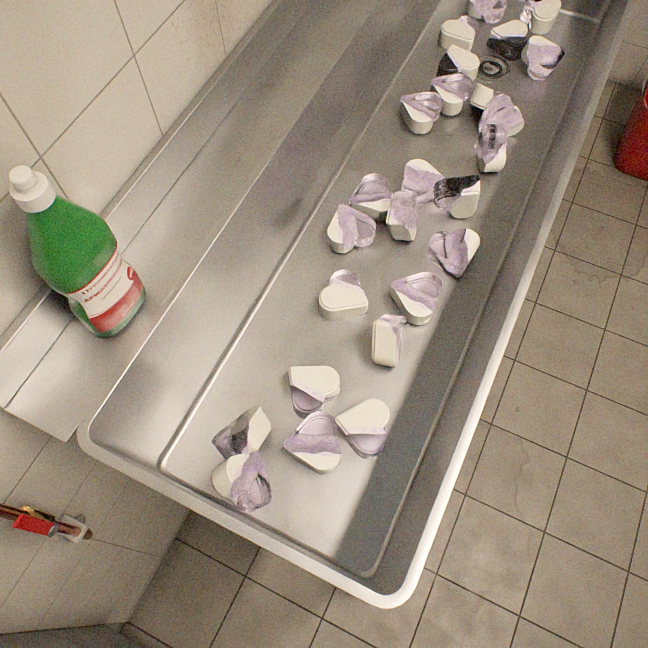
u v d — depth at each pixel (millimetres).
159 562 1322
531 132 1008
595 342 1573
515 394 1509
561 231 1739
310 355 823
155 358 651
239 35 739
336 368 814
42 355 610
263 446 765
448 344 828
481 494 1397
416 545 530
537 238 673
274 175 761
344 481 743
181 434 774
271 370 814
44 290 580
